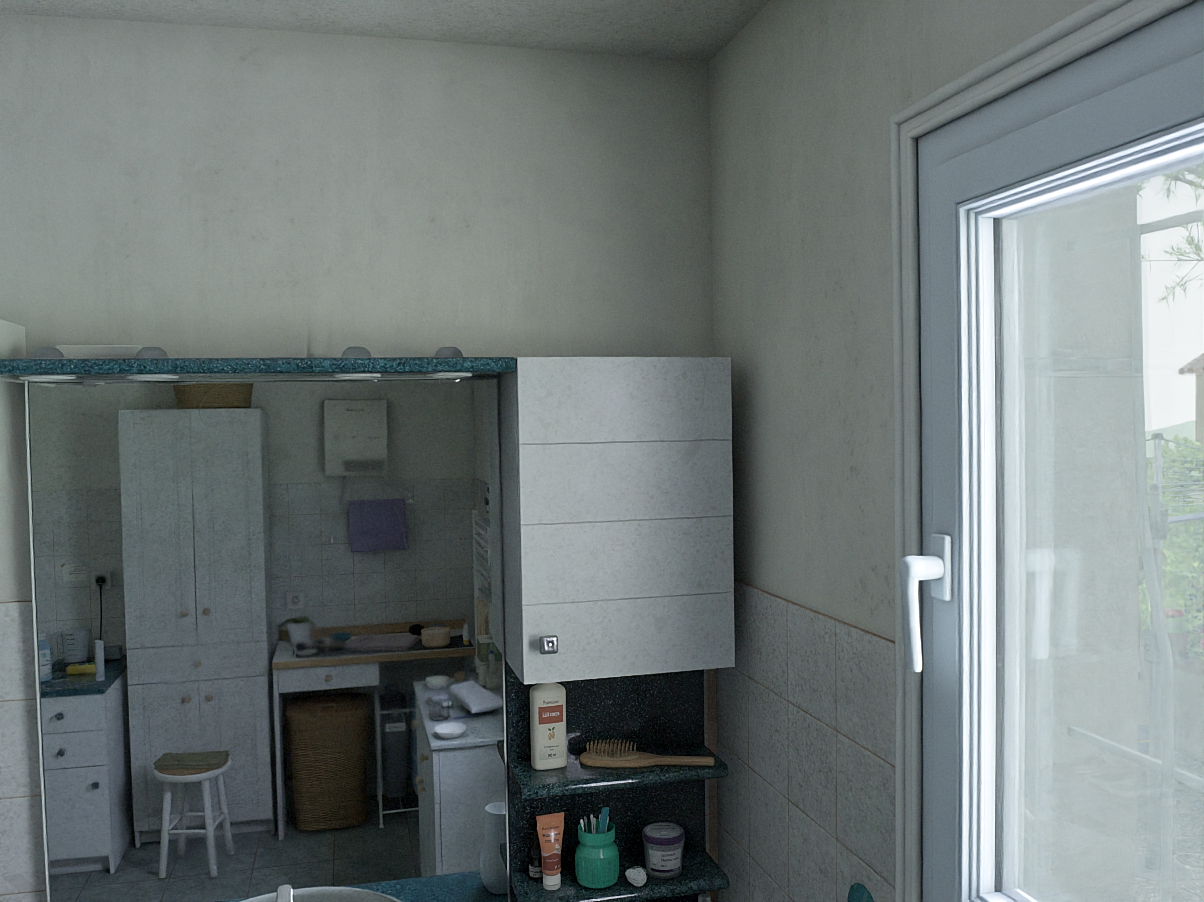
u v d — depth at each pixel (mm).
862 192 1248
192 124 1539
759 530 1589
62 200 1495
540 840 1598
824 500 1370
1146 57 780
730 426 1572
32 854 1497
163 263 1534
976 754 1016
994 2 983
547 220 1685
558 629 1509
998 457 1006
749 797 1632
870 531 1251
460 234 1649
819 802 1386
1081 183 856
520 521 1492
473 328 1658
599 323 1712
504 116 1662
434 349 1642
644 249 1729
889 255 1191
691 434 1556
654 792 1726
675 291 1745
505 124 1663
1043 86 899
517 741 1662
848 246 1287
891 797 1199
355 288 1608
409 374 1519
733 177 1656
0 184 1473
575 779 1571
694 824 1746
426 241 1635
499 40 1634
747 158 1597
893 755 1193
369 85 1606
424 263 1635
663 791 1730
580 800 1692
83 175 1502
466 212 1650
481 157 1654
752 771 1618
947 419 1029
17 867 1492
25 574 1494
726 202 1689
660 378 1541
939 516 1047
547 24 1571
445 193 1641
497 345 1669
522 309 1678
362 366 1428
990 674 1012
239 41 1554
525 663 1498
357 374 1461
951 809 1035
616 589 1531
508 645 1626
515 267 1673
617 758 1625
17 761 1490
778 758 1517
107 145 1509
